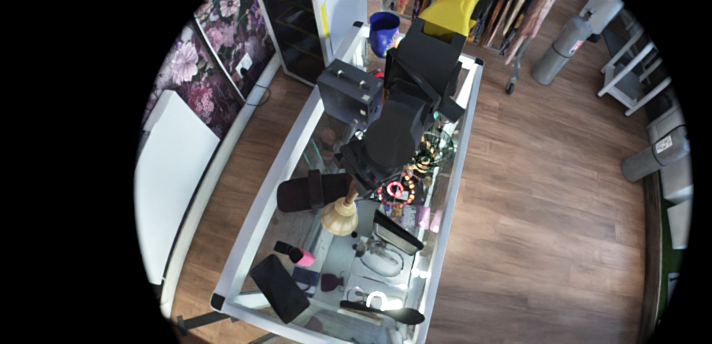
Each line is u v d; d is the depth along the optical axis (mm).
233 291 528
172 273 1161
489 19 1659
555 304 1499
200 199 1324
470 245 1554
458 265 1500
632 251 1721
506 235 1613
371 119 652
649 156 1712
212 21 1051
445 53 266
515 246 1596
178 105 943
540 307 1480
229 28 1198
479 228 1602
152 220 914
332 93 602
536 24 1440
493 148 1836
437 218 1584
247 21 1321
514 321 1430
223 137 1428
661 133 2016
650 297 1530
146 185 849
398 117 242
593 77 2361
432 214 1588
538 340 1408
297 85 1778
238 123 1520
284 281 530
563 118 2066
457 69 276
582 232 1708
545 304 1491
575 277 1582
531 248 1608
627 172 1927
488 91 2030
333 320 1207
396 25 743
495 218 1644
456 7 283
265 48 1590
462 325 1383
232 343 1166
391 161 269
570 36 1715
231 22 1194
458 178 692
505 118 1956
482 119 1916
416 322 545
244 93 1517
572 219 1732
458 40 271
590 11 1465
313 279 763
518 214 1679
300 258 471
